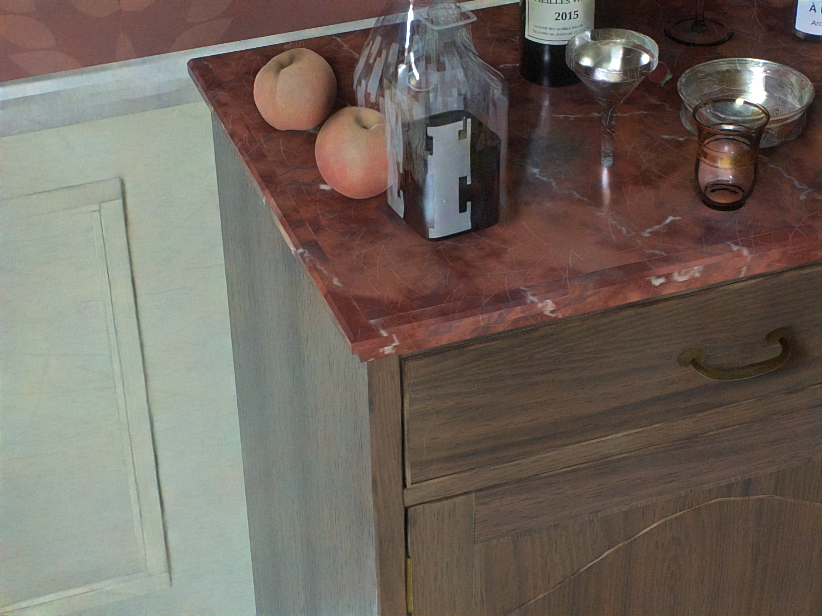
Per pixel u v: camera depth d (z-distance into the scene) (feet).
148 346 6.975
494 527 5.556
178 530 7.505
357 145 5.356
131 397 7.044
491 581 5.702
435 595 5.621
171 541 7.523
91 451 7.143
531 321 5.127
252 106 6.015
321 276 5.160
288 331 5.962
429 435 5.268
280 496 6.698
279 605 7.199
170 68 6.342
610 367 5.371
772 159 5.658
